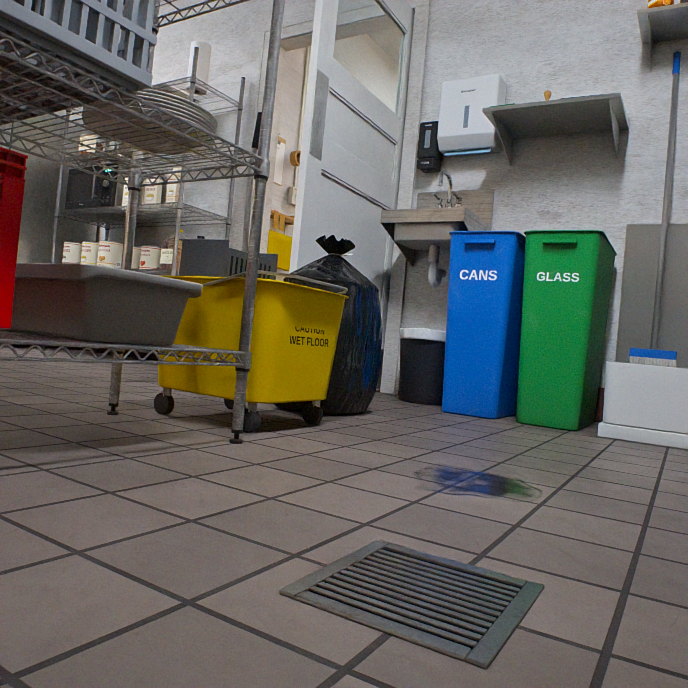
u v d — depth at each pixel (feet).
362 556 2.123
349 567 2.009
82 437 3.820
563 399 6.878
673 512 3.244
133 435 4.069
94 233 14.076
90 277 3.168
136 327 3.560
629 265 8.087
